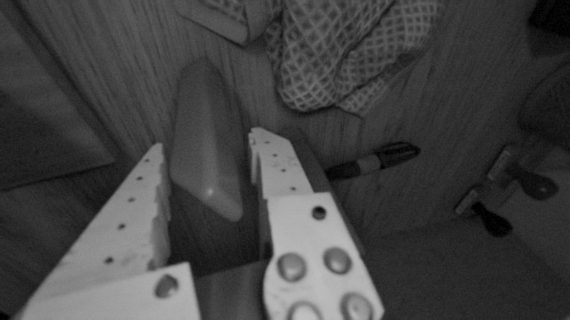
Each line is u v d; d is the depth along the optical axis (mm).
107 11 137
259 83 184
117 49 149
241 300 52
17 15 125
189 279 50
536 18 194
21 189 193
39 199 202
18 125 149
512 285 348
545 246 379
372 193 307
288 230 57
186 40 155
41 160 166
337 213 63
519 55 224
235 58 168
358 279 50
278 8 133
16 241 224
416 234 410
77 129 158
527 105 263
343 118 223
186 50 158
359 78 167
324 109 212
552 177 357
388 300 335
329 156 249
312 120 216
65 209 215
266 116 203
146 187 79
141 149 195
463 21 190
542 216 377
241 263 340
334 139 236
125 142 188
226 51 164
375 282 353
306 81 140
